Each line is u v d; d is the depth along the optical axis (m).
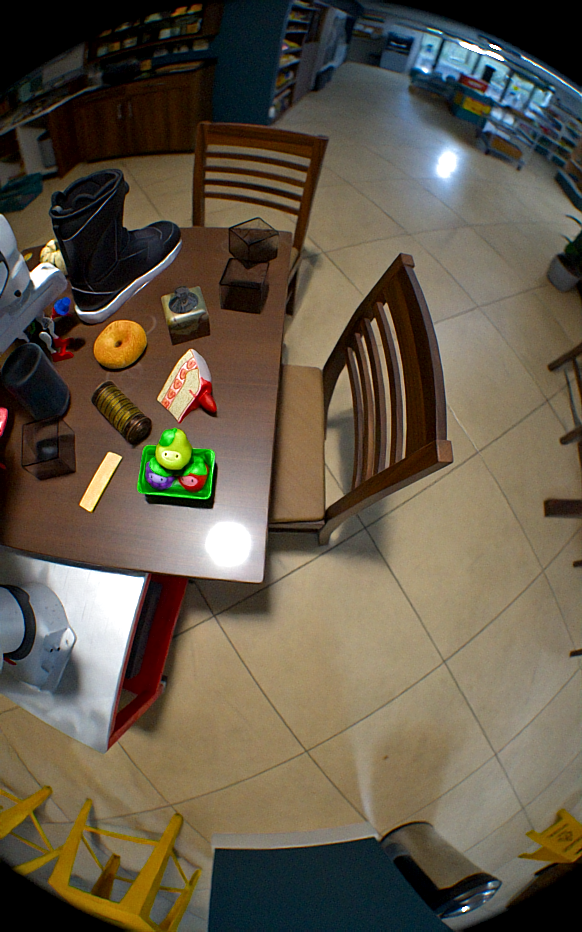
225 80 1.526
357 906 0.466
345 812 1.088
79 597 0.628
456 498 1.493
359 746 1.188
